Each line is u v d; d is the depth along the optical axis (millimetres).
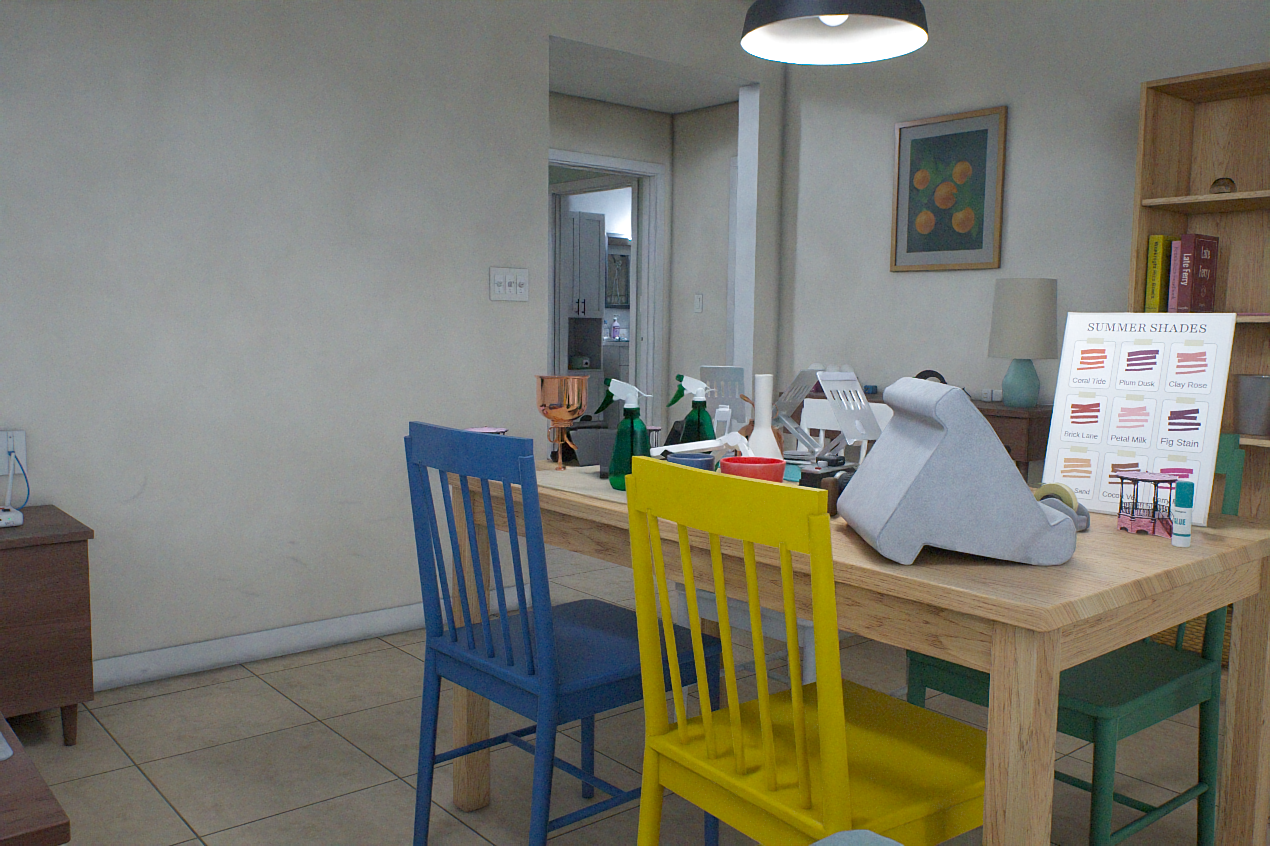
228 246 3149
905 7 1805
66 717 2615
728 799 1460
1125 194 3521
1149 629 1493
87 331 2922
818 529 1226
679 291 7018
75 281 2893
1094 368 1896
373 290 3460
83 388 2928
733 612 2414
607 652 1978
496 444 1772
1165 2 3391
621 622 2177
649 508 1490
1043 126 3728
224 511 3208
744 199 4630
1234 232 3261
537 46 3788
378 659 3333
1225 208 3186
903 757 1517
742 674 3243
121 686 3051
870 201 4312
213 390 3156
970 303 3986
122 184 2948
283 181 3238
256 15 3144
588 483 2093
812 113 4518
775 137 4617
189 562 3154
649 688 1573
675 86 6144
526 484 1725
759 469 1700
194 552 3161
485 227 3713
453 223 3630
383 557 3566
